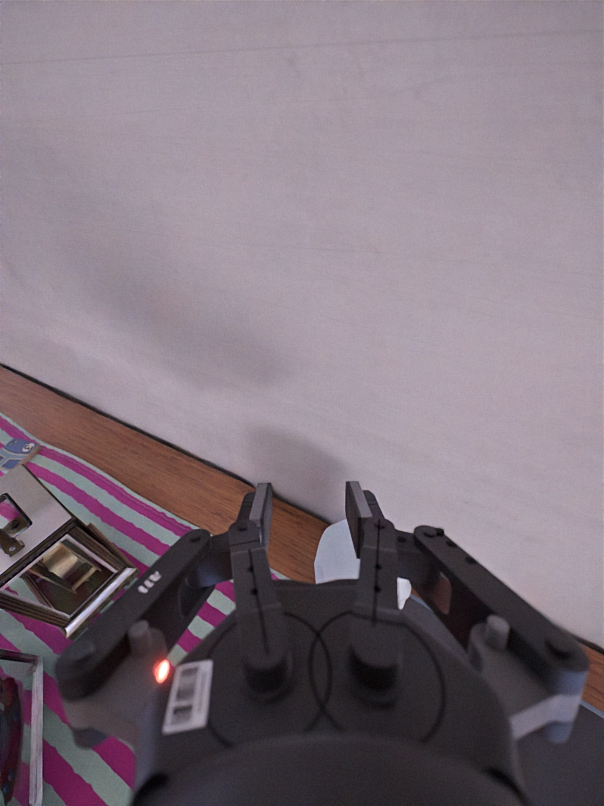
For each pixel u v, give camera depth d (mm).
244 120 143
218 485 398
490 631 85
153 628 93
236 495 388
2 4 159
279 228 169
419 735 63
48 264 295
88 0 140
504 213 123
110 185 202
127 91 158
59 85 173
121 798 221
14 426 466
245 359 254
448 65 105
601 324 132
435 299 156
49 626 292
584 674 73
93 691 76
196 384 314
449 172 122
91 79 163
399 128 121
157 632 92
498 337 154
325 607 92
